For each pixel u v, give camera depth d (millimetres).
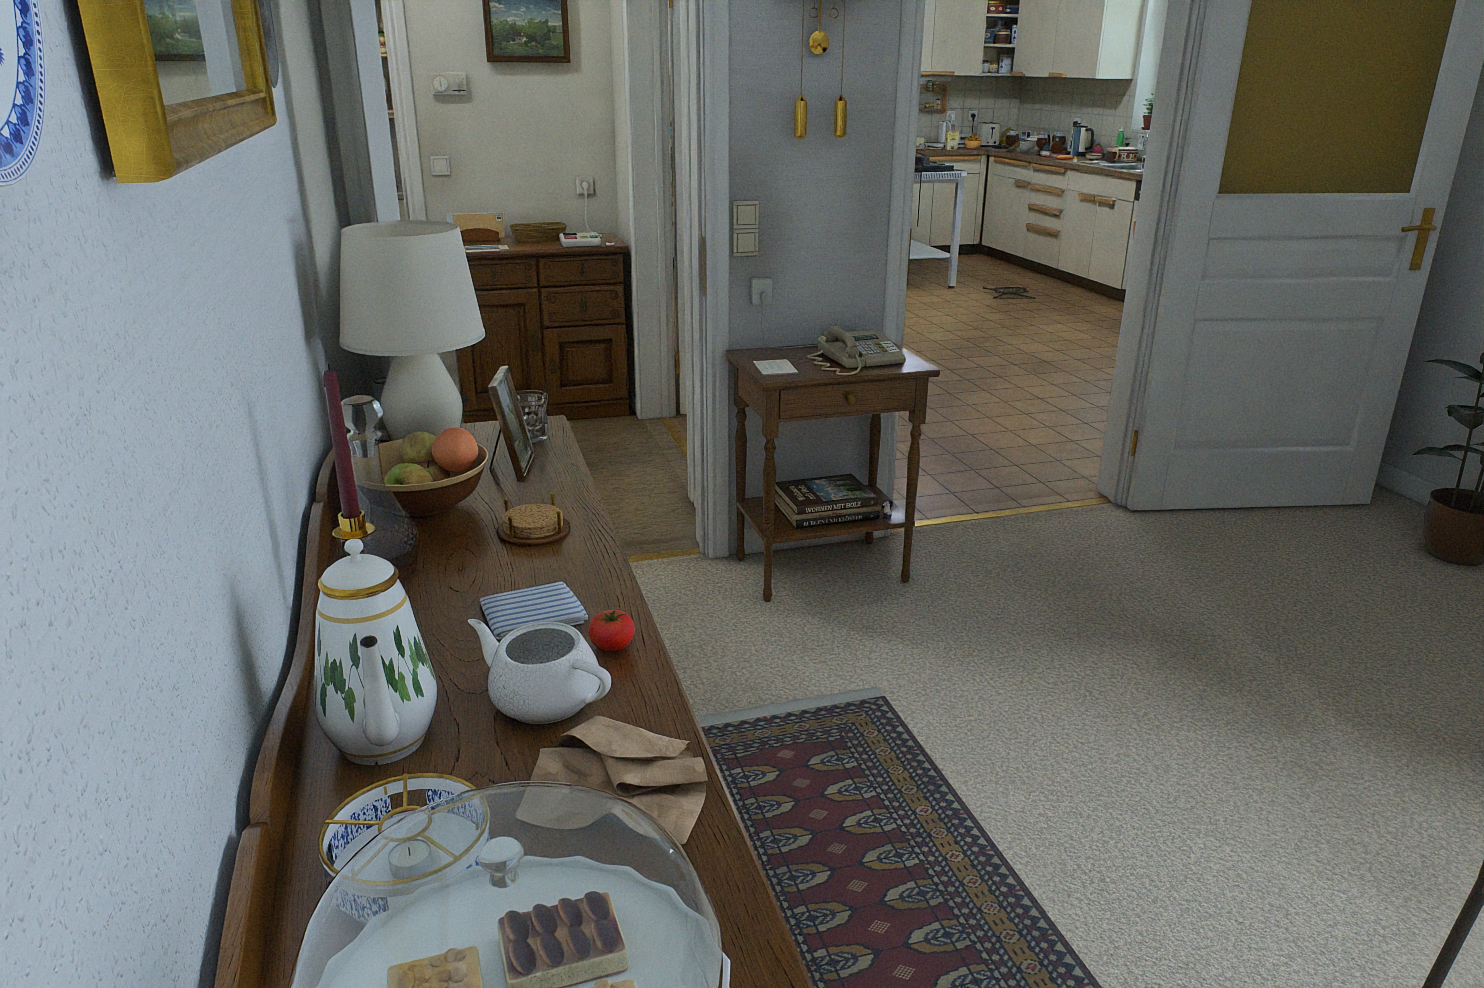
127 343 787
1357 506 3980
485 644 1240
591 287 4647
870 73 3093
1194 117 3375
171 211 968
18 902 510
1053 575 3430
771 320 3292
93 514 674
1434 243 3603
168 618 816
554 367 4731
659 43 4288
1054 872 2174
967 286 7821
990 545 3640
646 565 3480
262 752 1029
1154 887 2136
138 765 708
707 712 2699
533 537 1632
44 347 622
